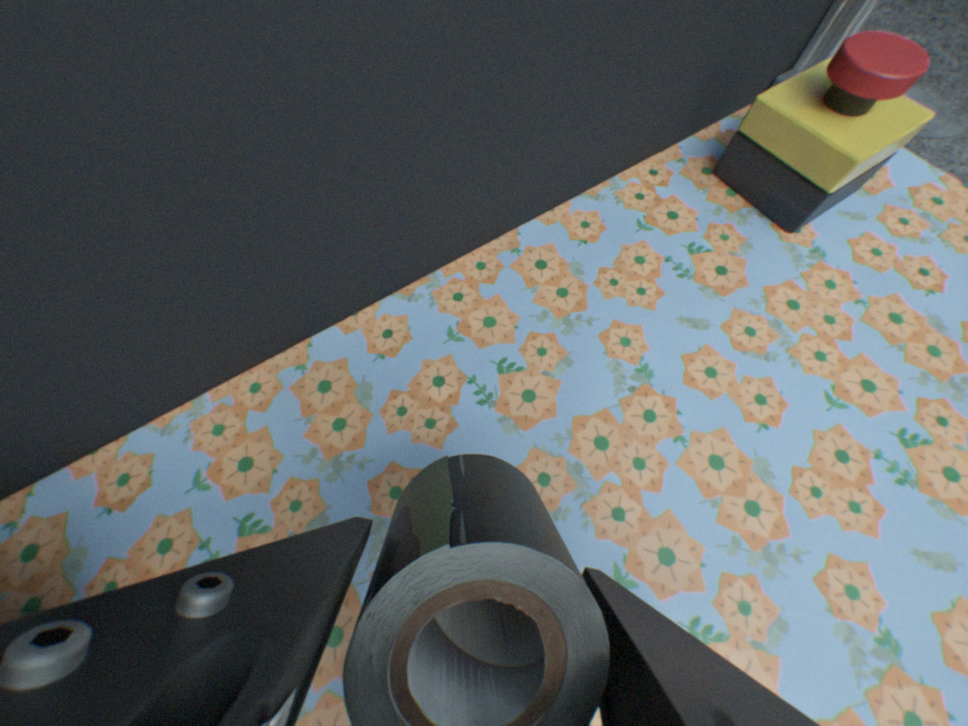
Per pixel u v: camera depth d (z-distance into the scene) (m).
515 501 0.088
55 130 0.100
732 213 0.252
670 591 0.164
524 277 0.234
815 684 0.150
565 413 0.198
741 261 0.236
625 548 0.171
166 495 0.184
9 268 0.117
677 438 0.191
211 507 0.181
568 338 0.216
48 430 0.169
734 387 0.202
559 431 0.194
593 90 0.195
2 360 0.136
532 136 0.196
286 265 0.172
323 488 0.184
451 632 0.091
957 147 1.451
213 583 0.053
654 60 0.203
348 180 0.158
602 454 0.189
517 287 0.231
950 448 0.187
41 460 0.179
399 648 0.067
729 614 0.160
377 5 0.119
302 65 0.119
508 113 0.177
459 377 0.207
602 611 0.083
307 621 0.055
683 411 0.197
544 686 0.070
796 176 0.223
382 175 0.165
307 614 0.056
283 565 0.066
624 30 0.178
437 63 0.142
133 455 0.192
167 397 0.193
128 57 0.098
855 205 0.254
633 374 0.206
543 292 0.229
